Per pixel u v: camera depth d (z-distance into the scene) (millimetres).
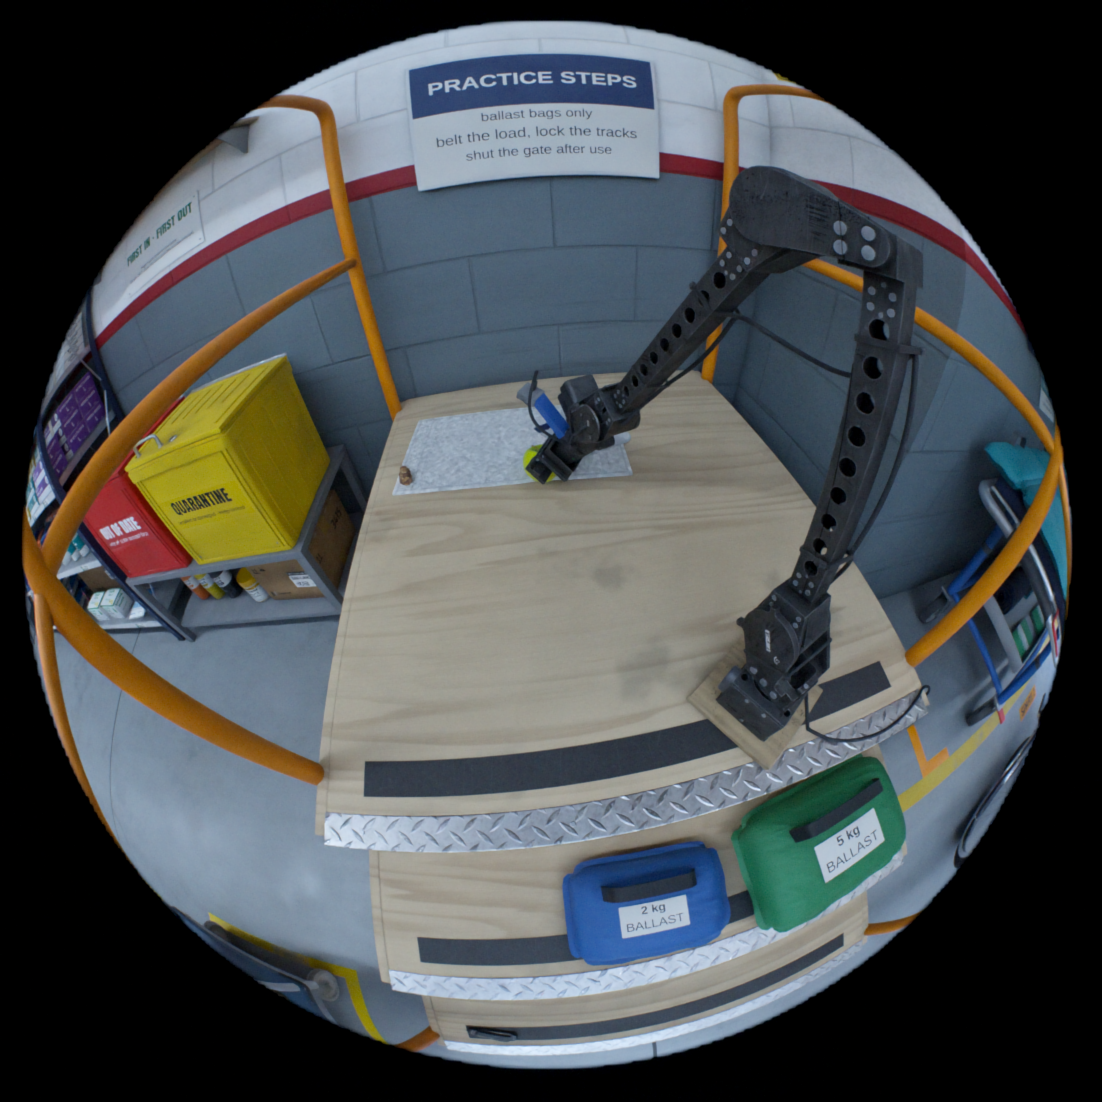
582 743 468
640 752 452
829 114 285
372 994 444
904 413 569
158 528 750
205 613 1116
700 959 347
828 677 485
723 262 260
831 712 448
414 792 428
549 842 384
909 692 439
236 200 542
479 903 445
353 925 593
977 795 527
